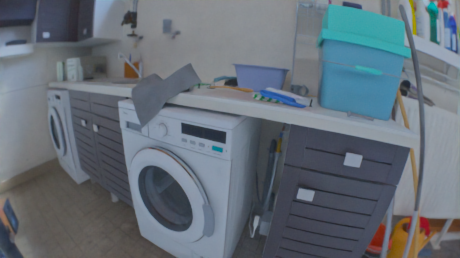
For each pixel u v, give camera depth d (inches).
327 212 22.37
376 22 17.89
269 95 23.86
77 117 45.10
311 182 22.47
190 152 26.16
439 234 26.65
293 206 24.27
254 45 42.55
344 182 20.61
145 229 37.86
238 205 33.29
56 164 59.50
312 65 38.34
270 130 46.01
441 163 24.33
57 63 49.33
